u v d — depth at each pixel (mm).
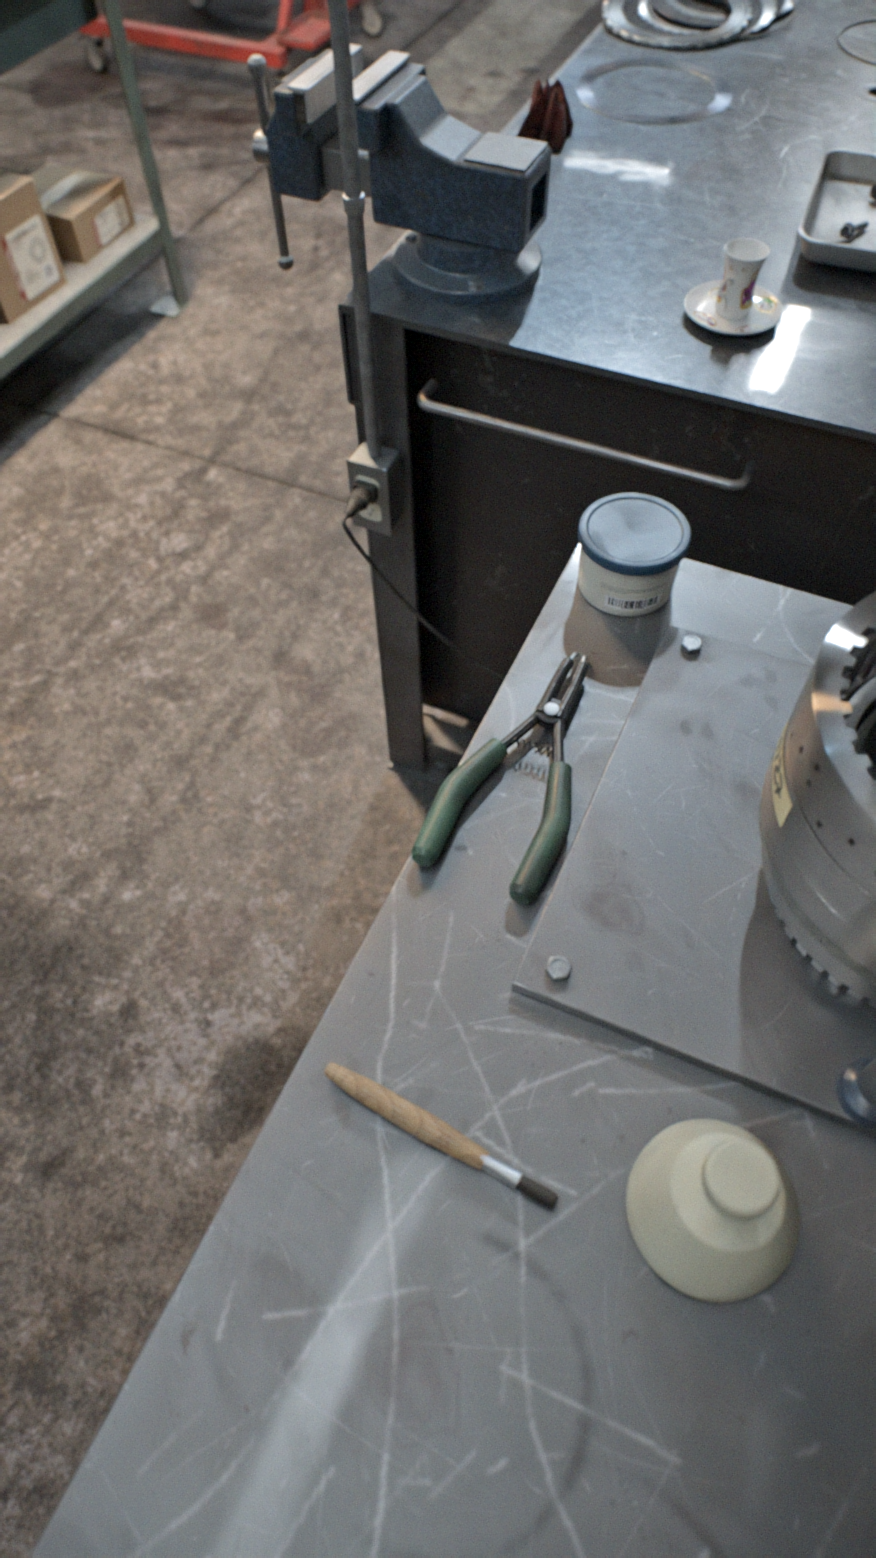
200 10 4066
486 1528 479
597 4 4074
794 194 1251
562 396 1182
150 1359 521
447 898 677
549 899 663
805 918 582
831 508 1148
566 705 753
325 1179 572
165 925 1665
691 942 644
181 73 3699
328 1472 492
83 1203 1412
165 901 1691
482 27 3938
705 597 841
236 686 1967
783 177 1278
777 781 583
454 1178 572
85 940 1650
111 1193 1420
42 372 2593
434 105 1055
